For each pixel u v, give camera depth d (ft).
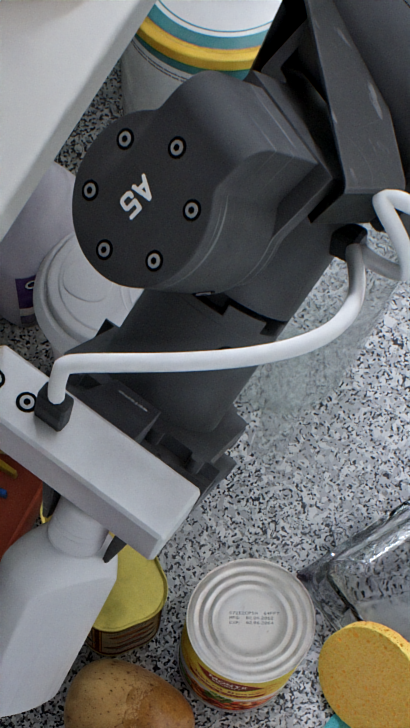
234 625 2.474
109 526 1.530
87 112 3.117
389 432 2.900
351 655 2.641
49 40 1.575
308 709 2.761
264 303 1.610
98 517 1.529
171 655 2.799
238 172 1.342
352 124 1.420
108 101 3.122
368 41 1.436
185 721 2.585
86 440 1.485
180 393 1.679
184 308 1.629
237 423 1.839
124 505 1.469
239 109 1.347
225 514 2.869
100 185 1.429
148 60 2.696
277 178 1.404
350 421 2.909
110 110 3.116
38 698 2.378
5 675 2.248
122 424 1.530
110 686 2.597
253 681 2.447
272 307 1.618
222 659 2.458
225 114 1.339
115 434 1.490
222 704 2.698
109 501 1.472
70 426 1.487
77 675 2.661
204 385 1.674
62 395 1.407
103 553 2.072
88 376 1.684
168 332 1.648
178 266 1.388
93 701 2.595
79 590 2.084
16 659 2.210
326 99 1.423
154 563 2.575
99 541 2.016
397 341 2.951
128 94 2.917
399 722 2.612
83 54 1.568
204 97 1.345
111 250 1.434
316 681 2.774
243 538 2.854
